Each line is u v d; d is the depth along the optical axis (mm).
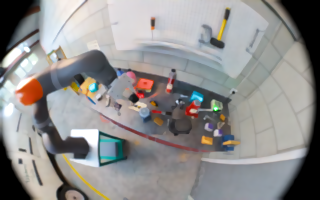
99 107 726
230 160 507
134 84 914
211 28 298
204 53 456
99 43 667
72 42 639
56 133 228
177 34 443
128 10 328
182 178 954
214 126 645
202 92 827
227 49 364
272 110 192
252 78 395
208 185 557
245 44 240
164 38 501
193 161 1133
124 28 478
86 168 854
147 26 442
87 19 356
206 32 348
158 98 811
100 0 200
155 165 1115
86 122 1451
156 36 503
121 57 805
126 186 824
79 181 587
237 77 499
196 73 690
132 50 695
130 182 887
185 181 911
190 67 664
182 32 418
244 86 513
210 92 778
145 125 653
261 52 182
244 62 345
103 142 1006
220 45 339
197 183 786
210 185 527
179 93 857
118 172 973
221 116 673
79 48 760
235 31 223
